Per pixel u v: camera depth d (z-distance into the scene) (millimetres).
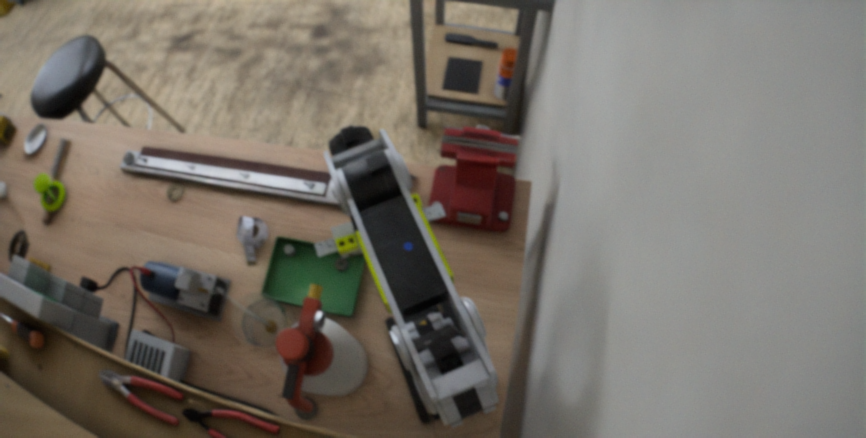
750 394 187
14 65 2440
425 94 1892
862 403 106
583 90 762
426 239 473
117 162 1019
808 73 172
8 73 2409
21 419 388
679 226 323
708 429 217
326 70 2255
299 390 602
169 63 2315
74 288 722
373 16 2412
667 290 326
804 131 177
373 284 906
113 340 830
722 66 271
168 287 815
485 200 901
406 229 481
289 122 2128
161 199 977
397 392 822
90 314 773
